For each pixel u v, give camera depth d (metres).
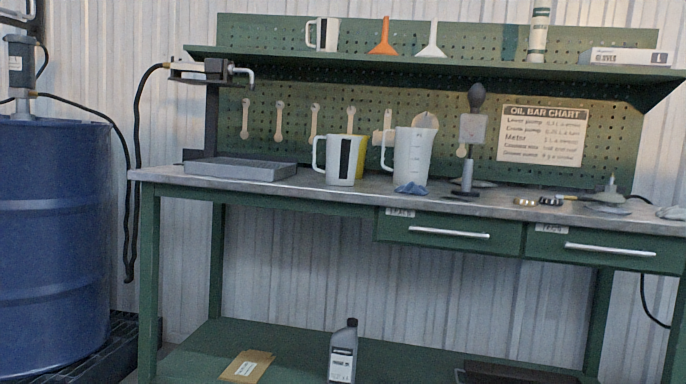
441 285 1.950
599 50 1.479
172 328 2.197
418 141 1.512
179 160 2.083
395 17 1.840
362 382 1.643
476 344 1.957
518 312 1.890
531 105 1.751
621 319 1.844
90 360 1.720
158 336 2.096
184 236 2.118
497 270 1.898
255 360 1.723
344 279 2.020
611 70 1.447
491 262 1.903
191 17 1.983
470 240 1.305
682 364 1.251
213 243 2.018
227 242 2.091
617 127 1.711
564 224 1.224
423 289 1.966
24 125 1.457
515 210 1.241
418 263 1.951
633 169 1.719
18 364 1.558
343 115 1.878
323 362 1.760
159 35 2.024
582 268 1.845
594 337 1.793
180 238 2.131
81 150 1.605
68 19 2.075
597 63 1.485
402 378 1.690
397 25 1.798
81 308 1.685
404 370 1.748
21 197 1.487
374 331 2.027
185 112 2.049
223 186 1.375
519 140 1.770
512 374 1.753
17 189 1.478
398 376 1.702
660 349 1.815
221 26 1.918
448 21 1.764
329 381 1.581
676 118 1.722
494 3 1.772
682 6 1.674
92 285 1.716
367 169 1.942
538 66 1.481
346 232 1.992
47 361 1.609
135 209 1.613
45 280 1.566
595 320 1.784
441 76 1.794
